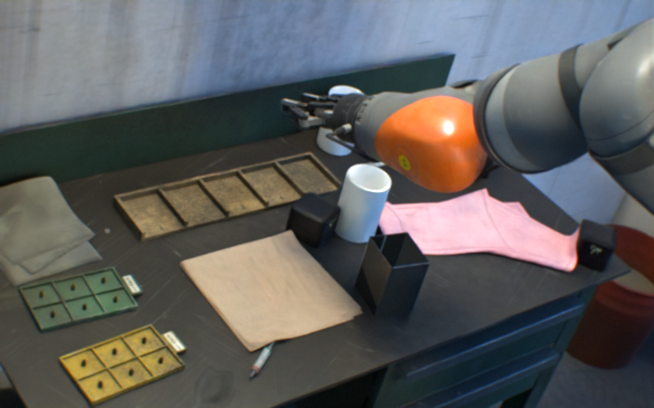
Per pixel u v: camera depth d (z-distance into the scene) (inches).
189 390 58.56
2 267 62.77
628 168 43.87
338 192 76.14
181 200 71.08
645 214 120.49
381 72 82.34
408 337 65.74
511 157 51.65
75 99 67.99
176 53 70.54
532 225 77.90
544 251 75.67
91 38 65.79
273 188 74.32
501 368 76.14
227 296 64.89
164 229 68.37
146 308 62.86
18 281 62.18
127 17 66.40
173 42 69.81
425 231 73.86
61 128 67.52
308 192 71.68
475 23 86.93
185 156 75.62
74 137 68.60
